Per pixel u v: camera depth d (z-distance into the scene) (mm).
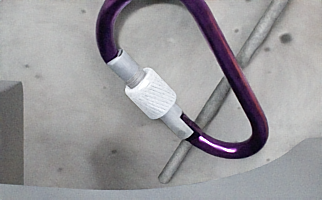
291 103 278
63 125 290
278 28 256
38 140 296
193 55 266
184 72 271
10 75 276
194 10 239
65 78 275
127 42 263
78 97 281
